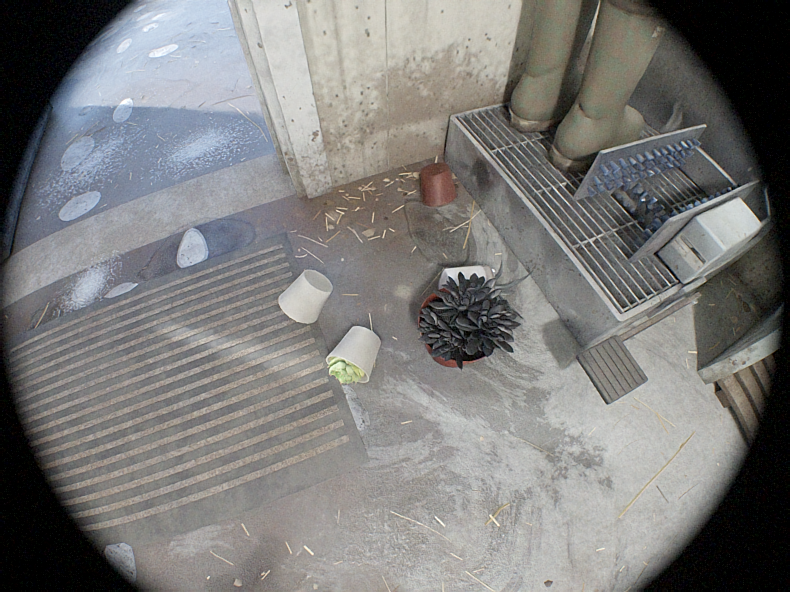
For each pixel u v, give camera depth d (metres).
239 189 0.927
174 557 0.514
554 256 0.674
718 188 0.680
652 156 0.630
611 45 0.501
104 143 1.076
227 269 0.796
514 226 0.767
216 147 1.028
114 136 1.093
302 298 0.653
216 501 0.560
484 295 0.580
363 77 0.700
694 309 0.734
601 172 0.639
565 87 0.710
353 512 0.558
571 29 0.586
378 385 0.665
